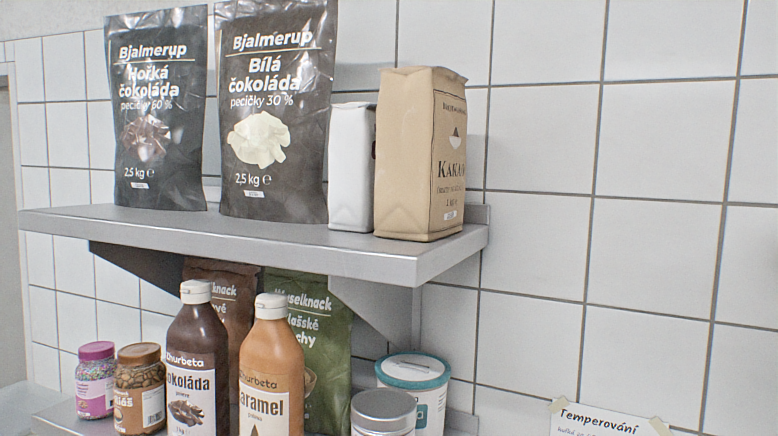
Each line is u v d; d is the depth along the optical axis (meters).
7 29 1.185
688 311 0.627
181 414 0.670
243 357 0.619
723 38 0.584
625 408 0.669
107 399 0.775
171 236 0.611
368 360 0.837
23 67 1.163
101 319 1.129
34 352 1.257
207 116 0.936
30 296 1.241
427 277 0.501
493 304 0.734
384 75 0.552
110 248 0.760
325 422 0.741
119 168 0.806
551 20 0.662
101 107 1.060
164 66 0.770
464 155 0.618
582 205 0.668
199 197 0.786
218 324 0.674
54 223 0.710
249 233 0.583
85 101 1.083
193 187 0.782
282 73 0.664
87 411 0.764
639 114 0.629
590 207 0.665
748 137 0.583
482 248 0.734
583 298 0.680
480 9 0.701
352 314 0.713
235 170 0.691
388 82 0.551
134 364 0.713
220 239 0.577
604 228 0.659
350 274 0.506
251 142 0.672
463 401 0.769
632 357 0.660
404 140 0.543
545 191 0.687
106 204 0.850
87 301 1.145
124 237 0.648
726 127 0.591
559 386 0.704
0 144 1.963
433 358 0.735
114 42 0.823
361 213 0.598
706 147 0.601
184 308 0.666
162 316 1.042
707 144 0.601
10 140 1.997
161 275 0.850
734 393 0.614
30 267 1.229
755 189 0.585
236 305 0.800
